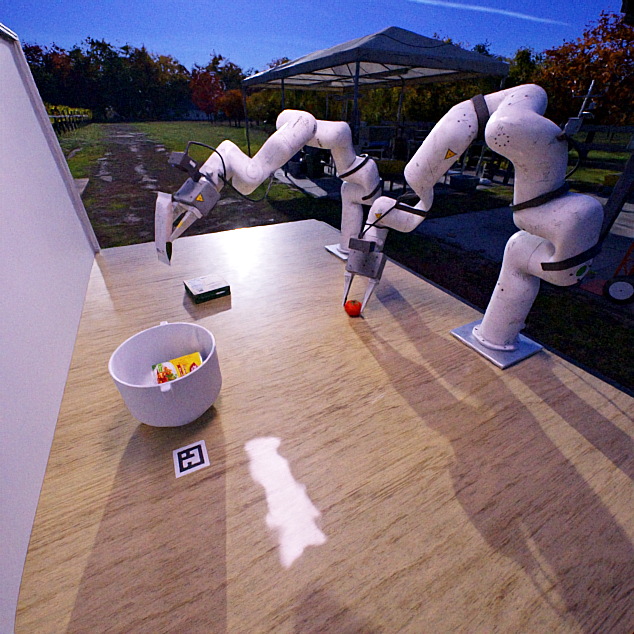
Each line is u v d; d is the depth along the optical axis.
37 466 0.536
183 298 1.088
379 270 0.948
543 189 0.604
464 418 0.662
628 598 0.410
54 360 0.712
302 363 0.808
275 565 0.441
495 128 0.559
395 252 3.535
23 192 0.801
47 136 1.173
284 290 1.142
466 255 3.501
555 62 10.651
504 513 0.502
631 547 0.463
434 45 5.931
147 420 0.582
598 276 3.069
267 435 0.624
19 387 0.547
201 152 12.346
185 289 1.136
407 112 17.038
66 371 0.761
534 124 0.529
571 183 7.393
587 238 0.595
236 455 0.586
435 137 0.655
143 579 0.427
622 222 4.672
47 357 0.682
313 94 27.803
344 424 0.649
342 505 0.511
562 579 0.431
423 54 5.115
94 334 0.905
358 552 0.456
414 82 8.060
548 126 0.529
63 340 0.795
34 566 0.438
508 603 0.409
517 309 0.775
